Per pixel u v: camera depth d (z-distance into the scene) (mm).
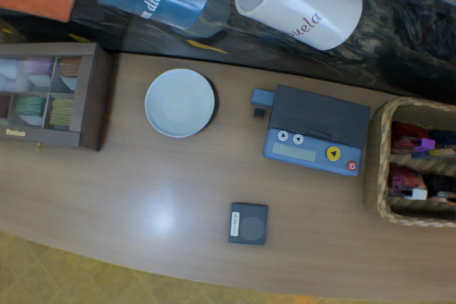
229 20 424
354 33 394
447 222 452
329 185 564
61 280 1402
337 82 589
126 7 262
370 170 529
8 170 576
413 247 548
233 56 553
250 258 553
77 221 564
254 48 505
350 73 532
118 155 576
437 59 401
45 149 580
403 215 491
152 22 458
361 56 457
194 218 562
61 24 488
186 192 567
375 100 580
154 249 557
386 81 530
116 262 555
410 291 539
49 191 571
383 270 545
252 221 548
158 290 1395
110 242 559
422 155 519
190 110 578
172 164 573
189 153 574
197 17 279
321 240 554
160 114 574
